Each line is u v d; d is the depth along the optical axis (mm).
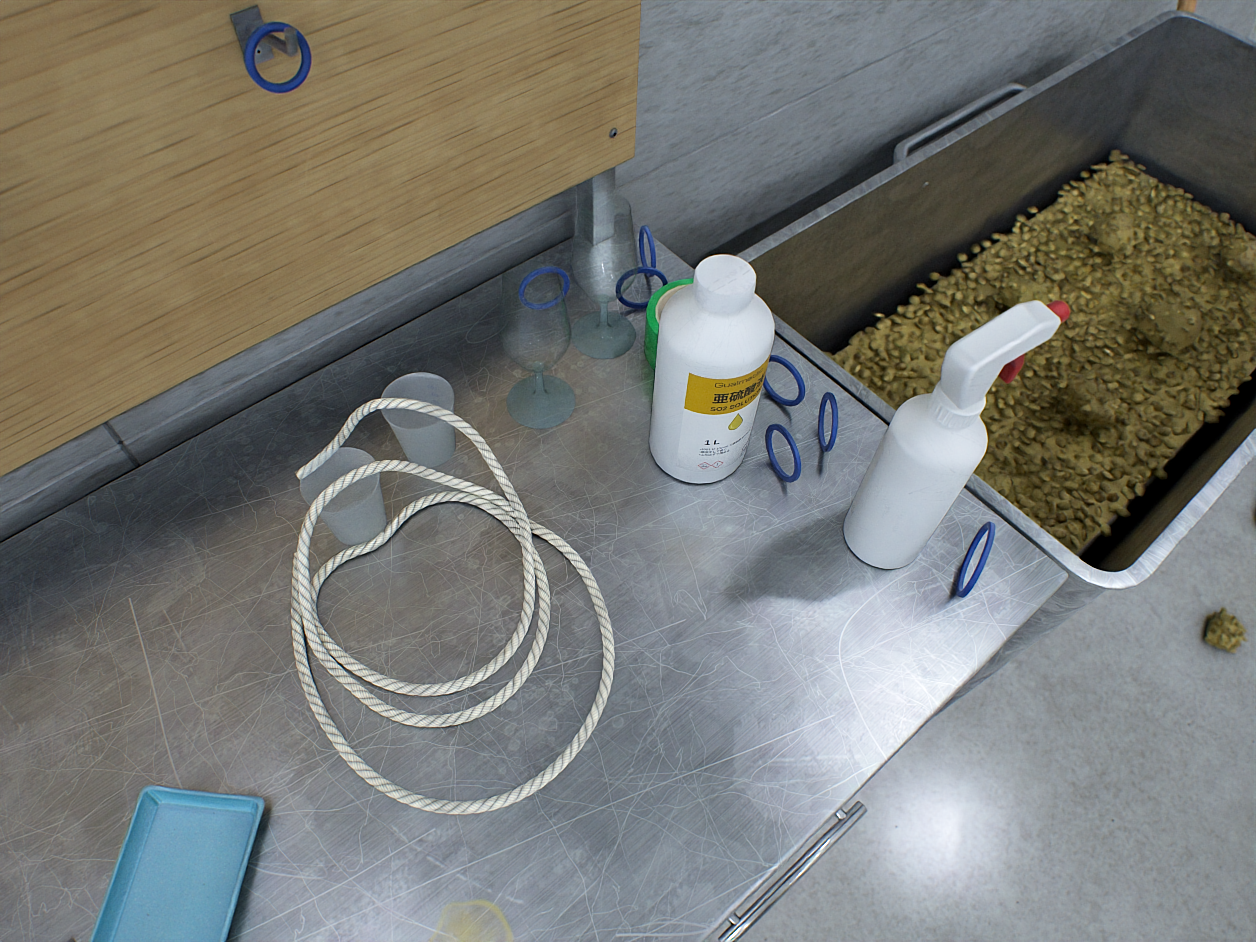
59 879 557
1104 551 1240
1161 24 1424
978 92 1442
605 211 903
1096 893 1359
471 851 577
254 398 837
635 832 587
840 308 1293
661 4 839
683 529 728
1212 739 1510
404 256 743
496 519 729
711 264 608
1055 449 1223
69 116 489
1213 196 1565
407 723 620
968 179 1301
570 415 795
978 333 523
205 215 592
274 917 549
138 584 685
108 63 484
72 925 541
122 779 596
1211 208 1579
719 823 591
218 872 558
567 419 793
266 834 579
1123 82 1479
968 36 1288
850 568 710
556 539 709
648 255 924
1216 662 1597
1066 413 1253
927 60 1256
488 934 548
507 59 673
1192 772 1475
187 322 641
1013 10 1326
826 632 676
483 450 716
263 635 663
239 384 812
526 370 826
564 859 576
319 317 823
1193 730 1519
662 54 888
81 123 496
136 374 640
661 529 727
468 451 769
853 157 1307
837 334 1350
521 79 696
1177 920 1335
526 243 949
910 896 1355
